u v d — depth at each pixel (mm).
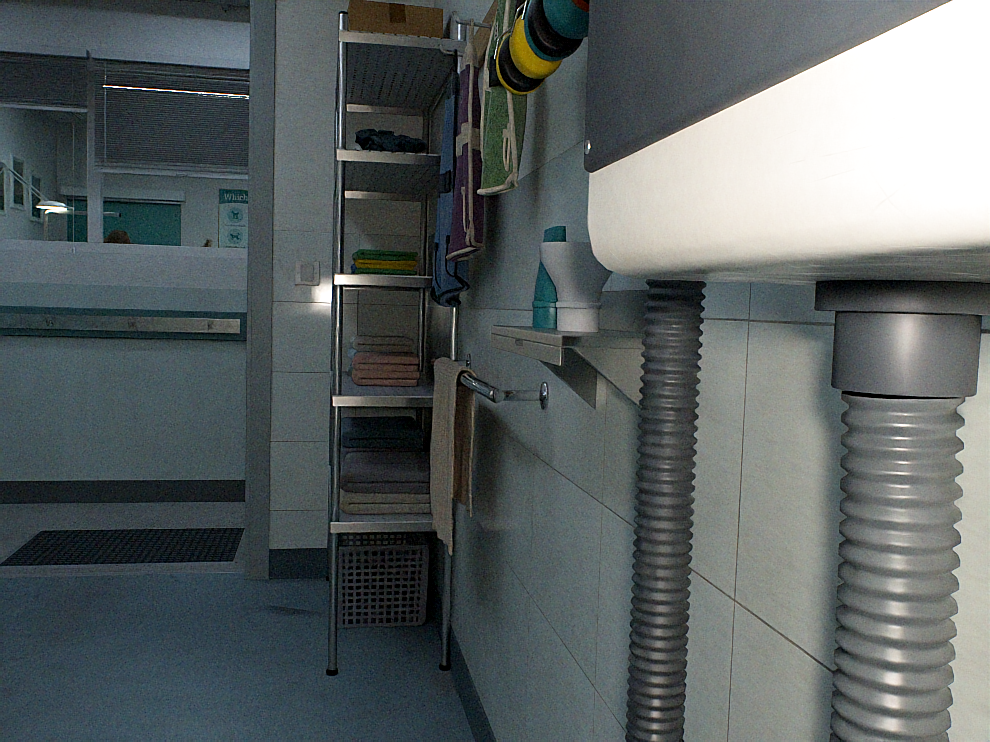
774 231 249
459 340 2515
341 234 2396
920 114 180
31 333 4318
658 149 323
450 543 1862
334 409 2429
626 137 345
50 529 3925
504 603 1845
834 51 208
